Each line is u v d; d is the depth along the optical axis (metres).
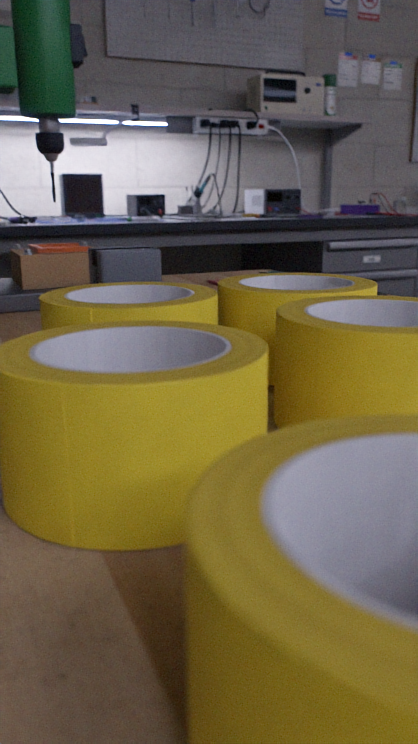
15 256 0.723
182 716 0.148
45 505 0.220
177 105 2.675
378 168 3.145
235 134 2.538
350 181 3.100
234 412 0.222
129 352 0.293
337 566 0.162
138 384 0.202
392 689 0.076
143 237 2.028
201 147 2.761
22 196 2.519
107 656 0.168
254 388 0.231
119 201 2.676
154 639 0.174
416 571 0.167
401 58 3.047
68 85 0.686
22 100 0.683
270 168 2.914
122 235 1.999
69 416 0.206
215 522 0.116
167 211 2.770
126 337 0.291
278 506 0.135
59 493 0.215
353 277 0.459
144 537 0.216
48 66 0.667
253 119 2.516
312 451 0.148
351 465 0.155
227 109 2.502
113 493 0.211
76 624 0.181
